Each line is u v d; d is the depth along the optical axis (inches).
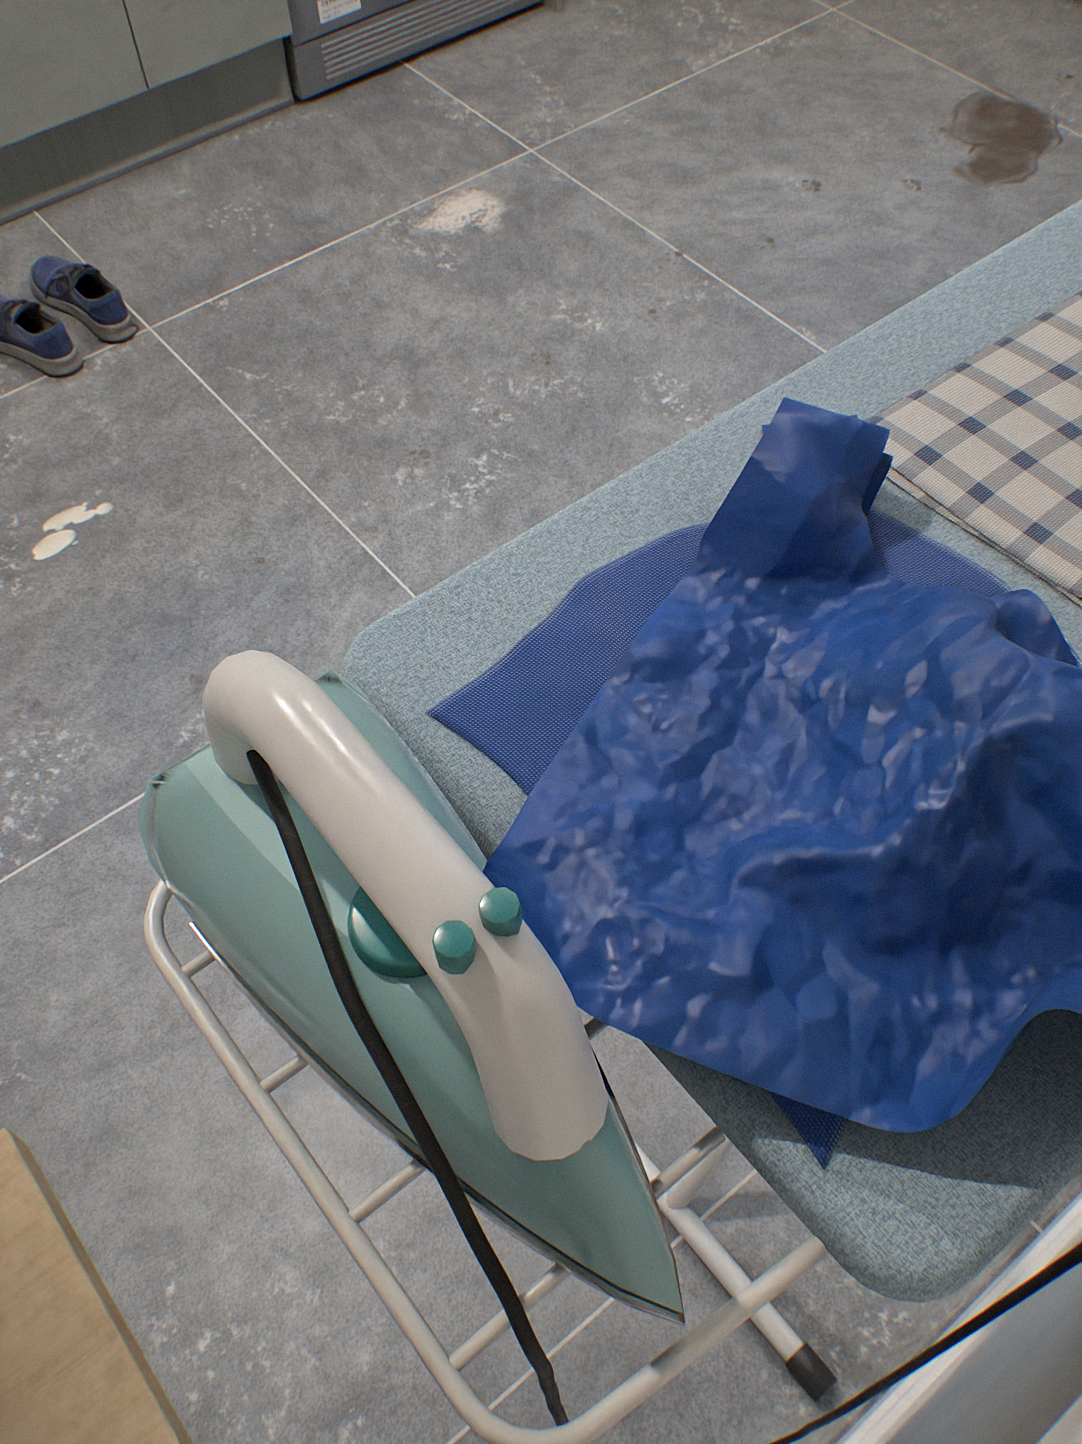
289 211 89.63
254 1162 51.57
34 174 88.54
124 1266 49.38
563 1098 14.80
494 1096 14.91
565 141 94.02
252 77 94.19
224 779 18.32
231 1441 45.88
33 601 69.17
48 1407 13.24
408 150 93.76
